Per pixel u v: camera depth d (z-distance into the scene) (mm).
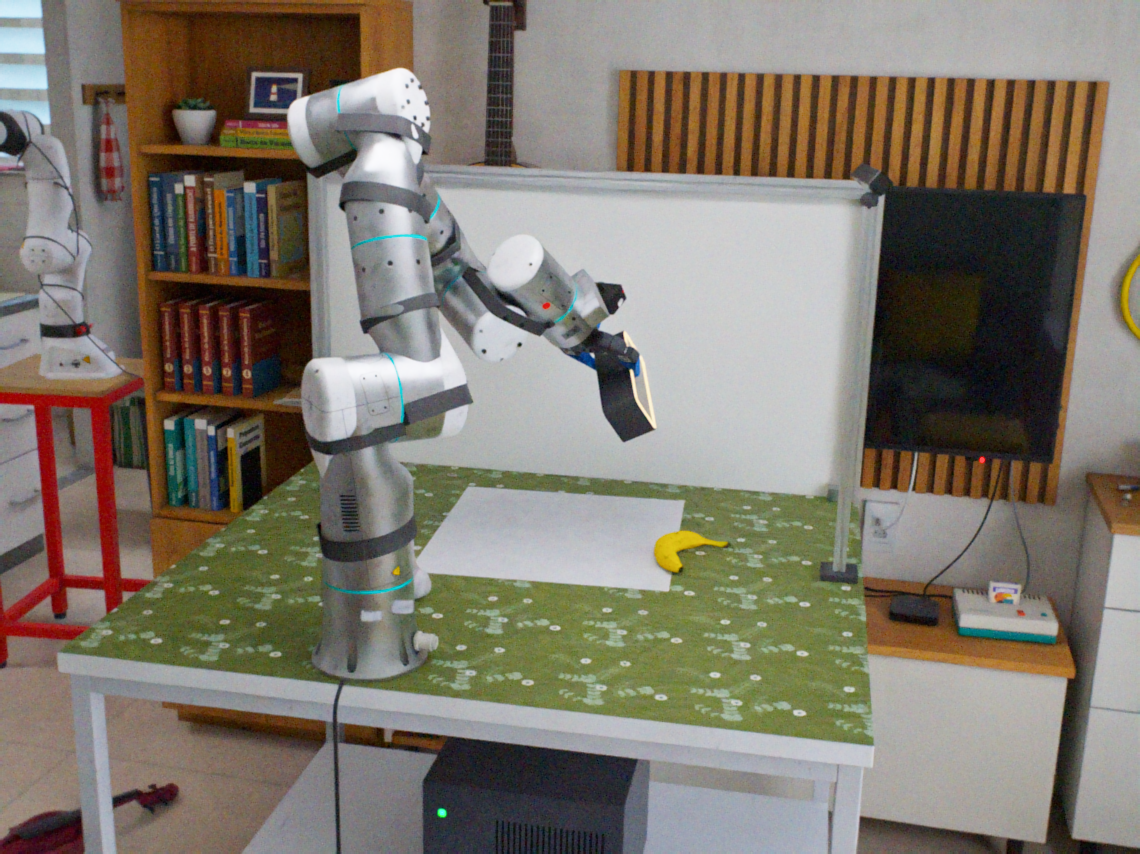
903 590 2978
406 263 1697
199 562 2114
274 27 3061
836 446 2491
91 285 5212
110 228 5329
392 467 1691
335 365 1644
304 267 3111
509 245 1989
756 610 1977
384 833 2498
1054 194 2593
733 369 2492
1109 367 2820
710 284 2459
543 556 2175
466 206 2513
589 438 2584
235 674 1735
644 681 1738
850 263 2399
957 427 2753
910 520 3009
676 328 2494
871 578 3045
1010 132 2725
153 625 1874
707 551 2216
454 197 2513
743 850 2471
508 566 2128
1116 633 2612
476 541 2236
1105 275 2775
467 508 2403
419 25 2993
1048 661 2631
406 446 2666
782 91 2813
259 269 2976
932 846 2897
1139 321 2760
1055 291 2638
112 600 3527
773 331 2459
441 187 2513
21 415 4164
